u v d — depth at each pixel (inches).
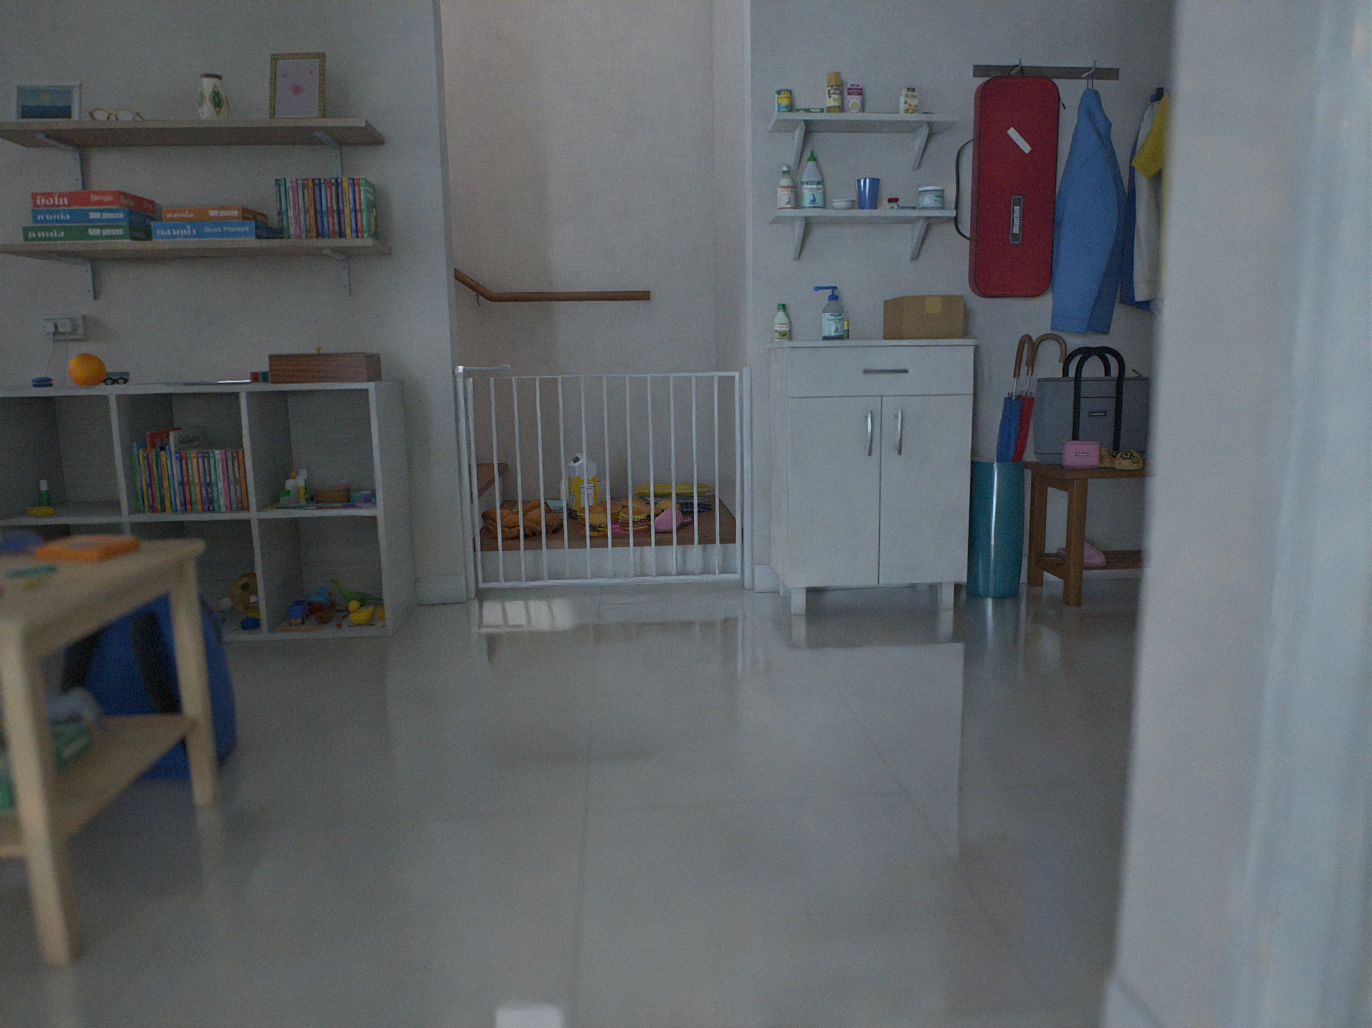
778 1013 46.14
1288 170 29.66
